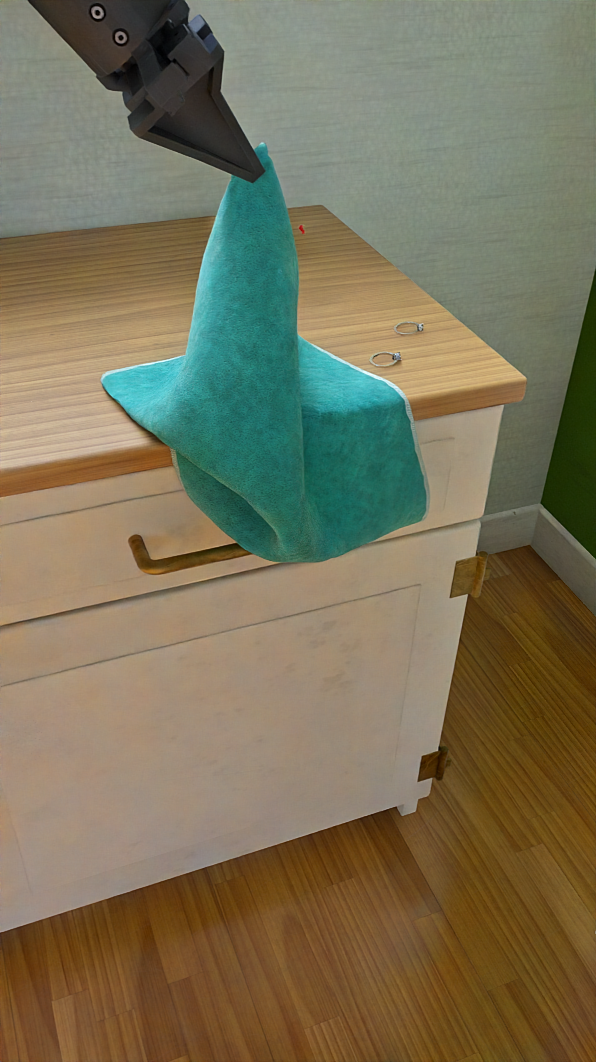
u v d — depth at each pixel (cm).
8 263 79.6
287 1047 81.6
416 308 74.6
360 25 86.7
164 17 45.8
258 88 86.8
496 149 99.4
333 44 86.9
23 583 61.1
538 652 120.8
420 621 78.8
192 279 77.9
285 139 90.5
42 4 45.3
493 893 93.8
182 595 67.3
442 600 78.2
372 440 63.0
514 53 93.8
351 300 75.5
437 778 93.6
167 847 84.1
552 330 116.9
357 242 85.5
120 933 89.4
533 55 94.6
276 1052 81.2
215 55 46.3
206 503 60.0
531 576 132.8
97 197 87.3
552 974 87.4
